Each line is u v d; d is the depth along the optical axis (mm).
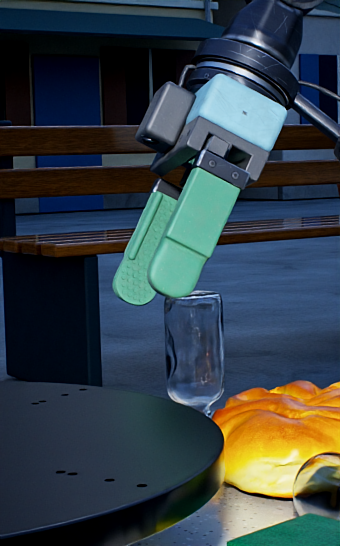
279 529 515
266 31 704
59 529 392
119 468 461
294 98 716
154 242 748
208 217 651
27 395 612
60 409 575
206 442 500
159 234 749
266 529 516
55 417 557
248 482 636
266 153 673
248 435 649
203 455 478
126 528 411
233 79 690
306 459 630
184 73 713
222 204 653
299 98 718
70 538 395
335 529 513
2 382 651
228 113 669
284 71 697
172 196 756
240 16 713
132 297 742
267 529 516
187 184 653
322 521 524
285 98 712
